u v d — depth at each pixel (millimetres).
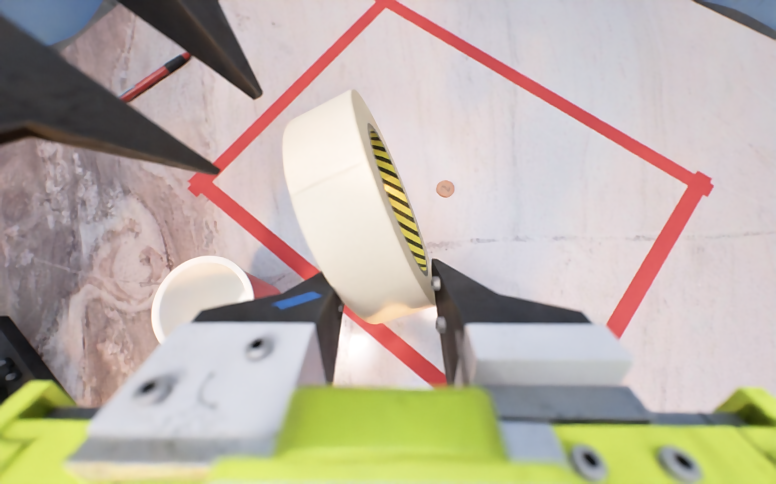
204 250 319
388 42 375
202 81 370
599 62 357
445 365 101
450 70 362
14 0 343
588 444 58
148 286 312
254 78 105
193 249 320
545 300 295
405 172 332
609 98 345
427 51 369
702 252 301
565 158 330
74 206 336
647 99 344
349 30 380
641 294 293
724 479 53
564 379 68
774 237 302
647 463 55
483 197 322
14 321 308
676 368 277
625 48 361
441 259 308
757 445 58
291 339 70
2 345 287
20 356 285
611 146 331
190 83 370
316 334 77
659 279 296
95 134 70
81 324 305
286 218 324
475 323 77
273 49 378
